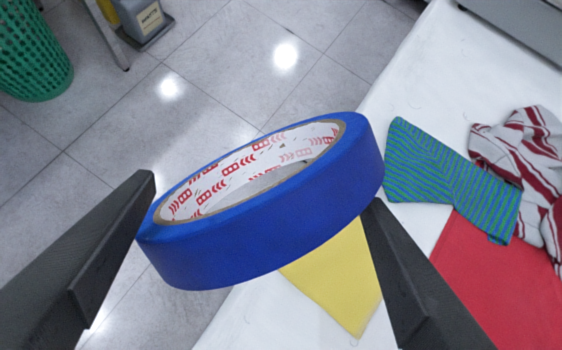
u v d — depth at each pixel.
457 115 0.496
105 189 1.187
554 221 0.428
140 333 1.048
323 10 1.671
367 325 0.369
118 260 0.072
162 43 1.446
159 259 0.083
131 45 1.400
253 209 0.070
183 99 1.366
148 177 0.088
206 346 0.336
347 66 1.568
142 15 1.300
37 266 0.056
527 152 0.467
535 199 0.447
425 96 0.498
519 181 0.435
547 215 0.436
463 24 0.569
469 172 0.456
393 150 0.434
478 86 0.522
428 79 0.511
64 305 0.053
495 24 0.556
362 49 1.621
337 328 0.362
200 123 1.340
